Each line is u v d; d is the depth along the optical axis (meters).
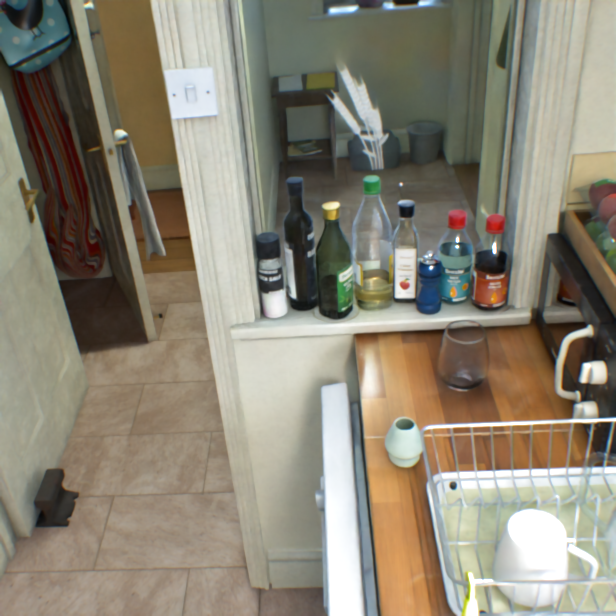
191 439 2.652
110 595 2.138
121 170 2.826
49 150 3.231
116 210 2.868
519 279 1.494
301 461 1.833
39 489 2.345
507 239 1.510
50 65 3.104
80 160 3.348
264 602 2.070
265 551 2.039
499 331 1.530
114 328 3.303
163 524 2.339
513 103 1.386
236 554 2.216
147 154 4.438
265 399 1.722
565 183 1.384
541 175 1.362
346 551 1.184
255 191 1.512
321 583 2.083
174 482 2.485
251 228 1.494
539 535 0.958
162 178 4.504
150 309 3.095
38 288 2.515
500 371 1.423
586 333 1.189
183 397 2.854
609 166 1.355
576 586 1.021
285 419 1.755
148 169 4.478
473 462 1.235
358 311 1.578
